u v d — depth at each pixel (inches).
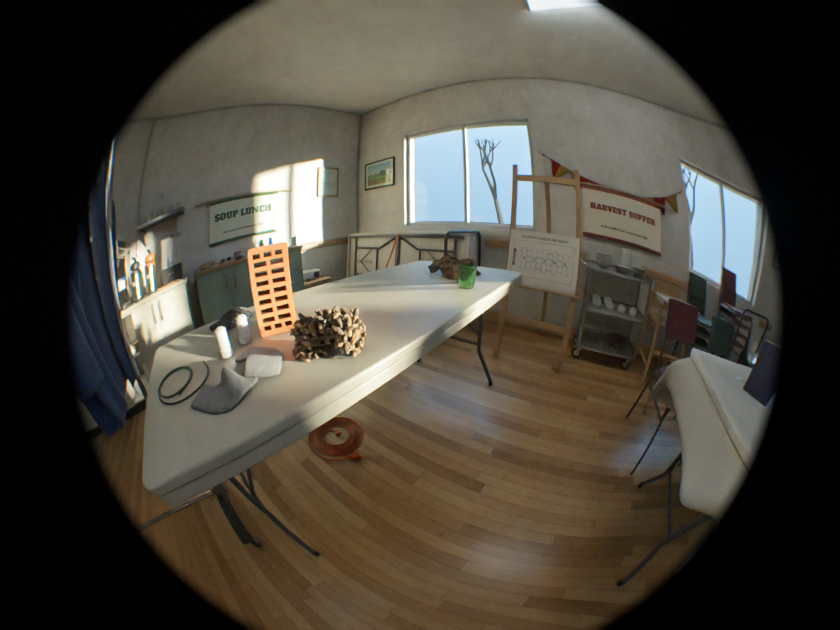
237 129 52.05
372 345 22.19
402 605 10.50
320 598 8.62
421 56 47.15
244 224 77.94
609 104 37.08
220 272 59.95
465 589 13.62
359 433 46.61
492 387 62.07
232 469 8.82
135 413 19.70
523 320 70.88
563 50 21.20
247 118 52.78
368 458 40.67
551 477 33.01
